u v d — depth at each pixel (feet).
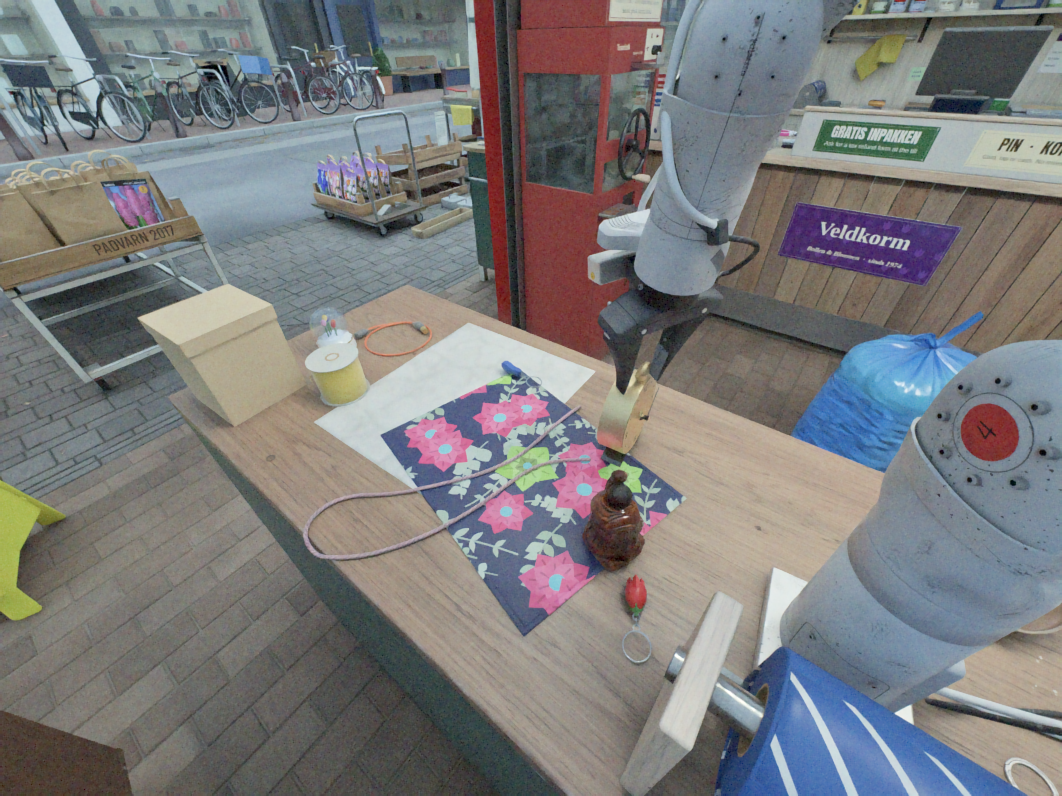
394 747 3.479
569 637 1.370
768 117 0.826
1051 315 5.565
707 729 1.184
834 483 1.816
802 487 1.803
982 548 0.716
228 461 2.068
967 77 5.510
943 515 0.772
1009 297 5.716
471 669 1.306
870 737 0.660
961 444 0.736
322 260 11.209
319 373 2.130
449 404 2.240
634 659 1.319
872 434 4.556
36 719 3.665
